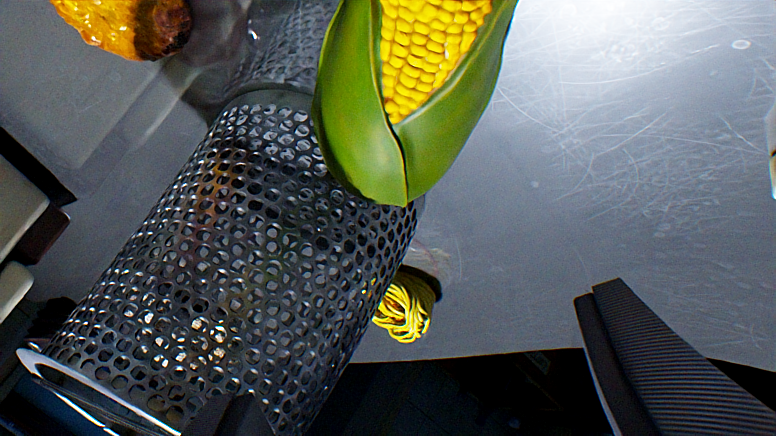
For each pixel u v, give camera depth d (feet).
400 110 0.652
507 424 6.370
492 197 0.923
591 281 0.882
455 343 1.252
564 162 0.788
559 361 5.543
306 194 1.219
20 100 1.672
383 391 6.124
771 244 0.657
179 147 1.373
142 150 1.473
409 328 1.154
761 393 4.422
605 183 0.756
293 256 1.401
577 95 0.713
